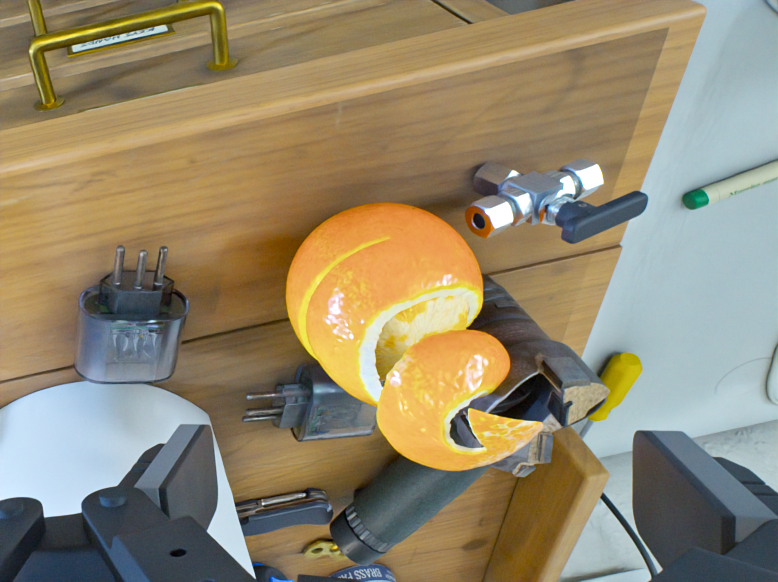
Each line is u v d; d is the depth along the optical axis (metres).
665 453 0.119
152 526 0.103
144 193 0.294
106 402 0.351
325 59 0.297
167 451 0.146
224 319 0.348
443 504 0.418
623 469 0.787
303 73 0.291
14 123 0.375
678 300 0.629
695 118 0.500
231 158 0.288
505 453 0.232
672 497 0.116
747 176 0.530
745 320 0.661
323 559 0.528
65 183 0.285
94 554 0.119
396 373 0.234
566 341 0.395
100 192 0.290
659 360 0.685
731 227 0.577
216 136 0.280
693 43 0.282
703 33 0.456
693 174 0.534
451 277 0.259
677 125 0.502
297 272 0.287
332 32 0.391
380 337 0.266
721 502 0.102
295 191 0.303
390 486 0.427
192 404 0.385
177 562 0.092
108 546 0.108
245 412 0.372
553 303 0.373
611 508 0.649
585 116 0.297
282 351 0.369
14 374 0.354
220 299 0.339
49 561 0.120
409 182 0.308
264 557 0.513
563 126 0.299
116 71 0.404
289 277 0.296
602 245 0.349
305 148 0.290
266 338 0.361
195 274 0.326
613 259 0.357
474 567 0.571
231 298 0.339
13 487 0.323
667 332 0.657
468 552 0.552
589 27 0.276
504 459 0.309
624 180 0.323
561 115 0.296
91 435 0.334
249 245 0.319
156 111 0.288
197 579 0.088
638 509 0.132
